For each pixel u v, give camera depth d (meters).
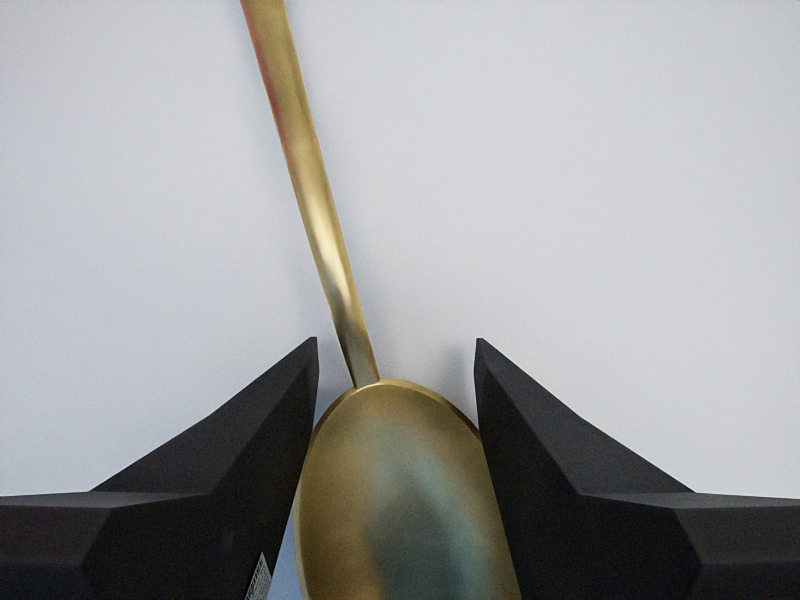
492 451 0.110
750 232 0.144
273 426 0.093
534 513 0.088
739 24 0.149
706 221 0.144
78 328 0.133
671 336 0.140
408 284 0.138
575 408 0.137
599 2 0.148
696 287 0.142
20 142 0.136
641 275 0.141
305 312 0.136
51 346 0.132
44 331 0.133
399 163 0.141
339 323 0.113
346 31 0.143
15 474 0.129
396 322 0.137
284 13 0.123
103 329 0.133
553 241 0.141
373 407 0.123
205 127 0.139
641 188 0.143
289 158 0.113
